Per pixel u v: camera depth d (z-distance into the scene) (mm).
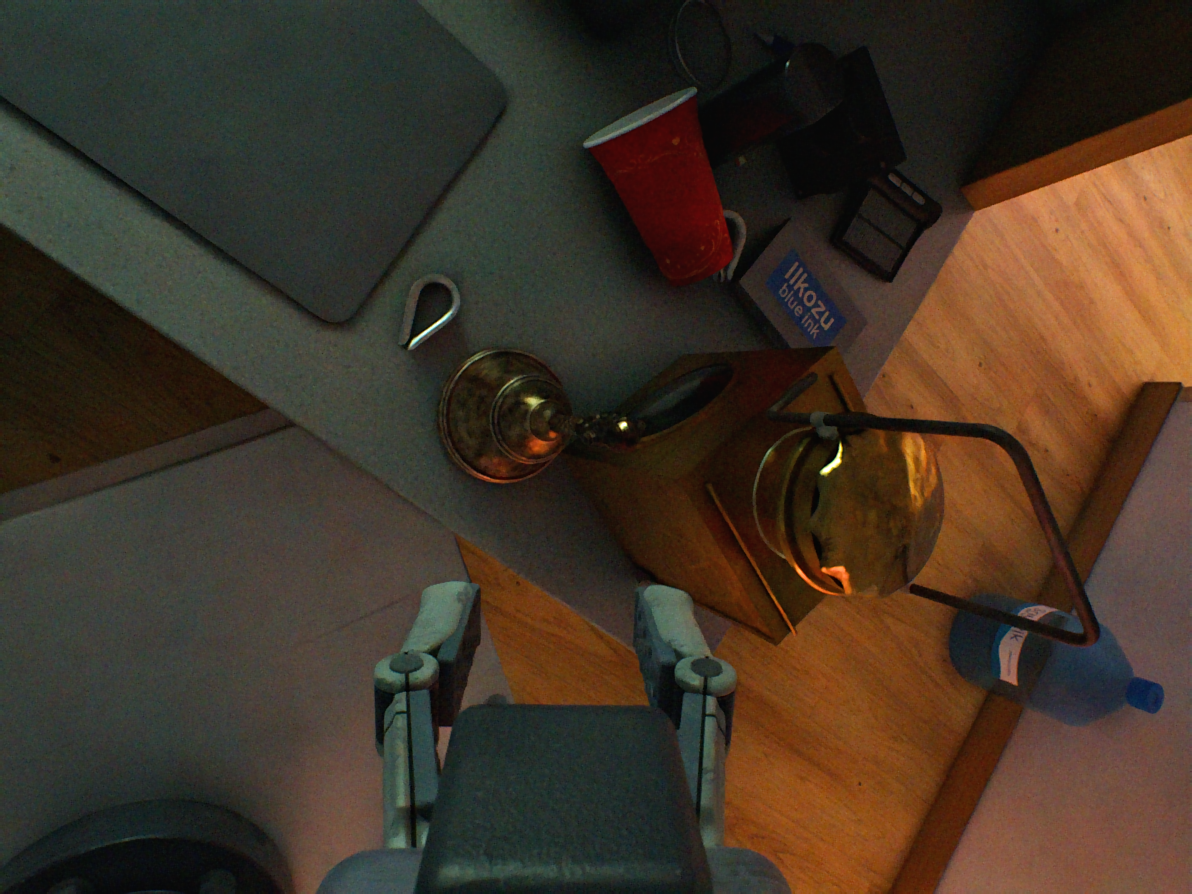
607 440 321
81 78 378
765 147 567
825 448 347
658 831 60
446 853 57
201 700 504
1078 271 1891
